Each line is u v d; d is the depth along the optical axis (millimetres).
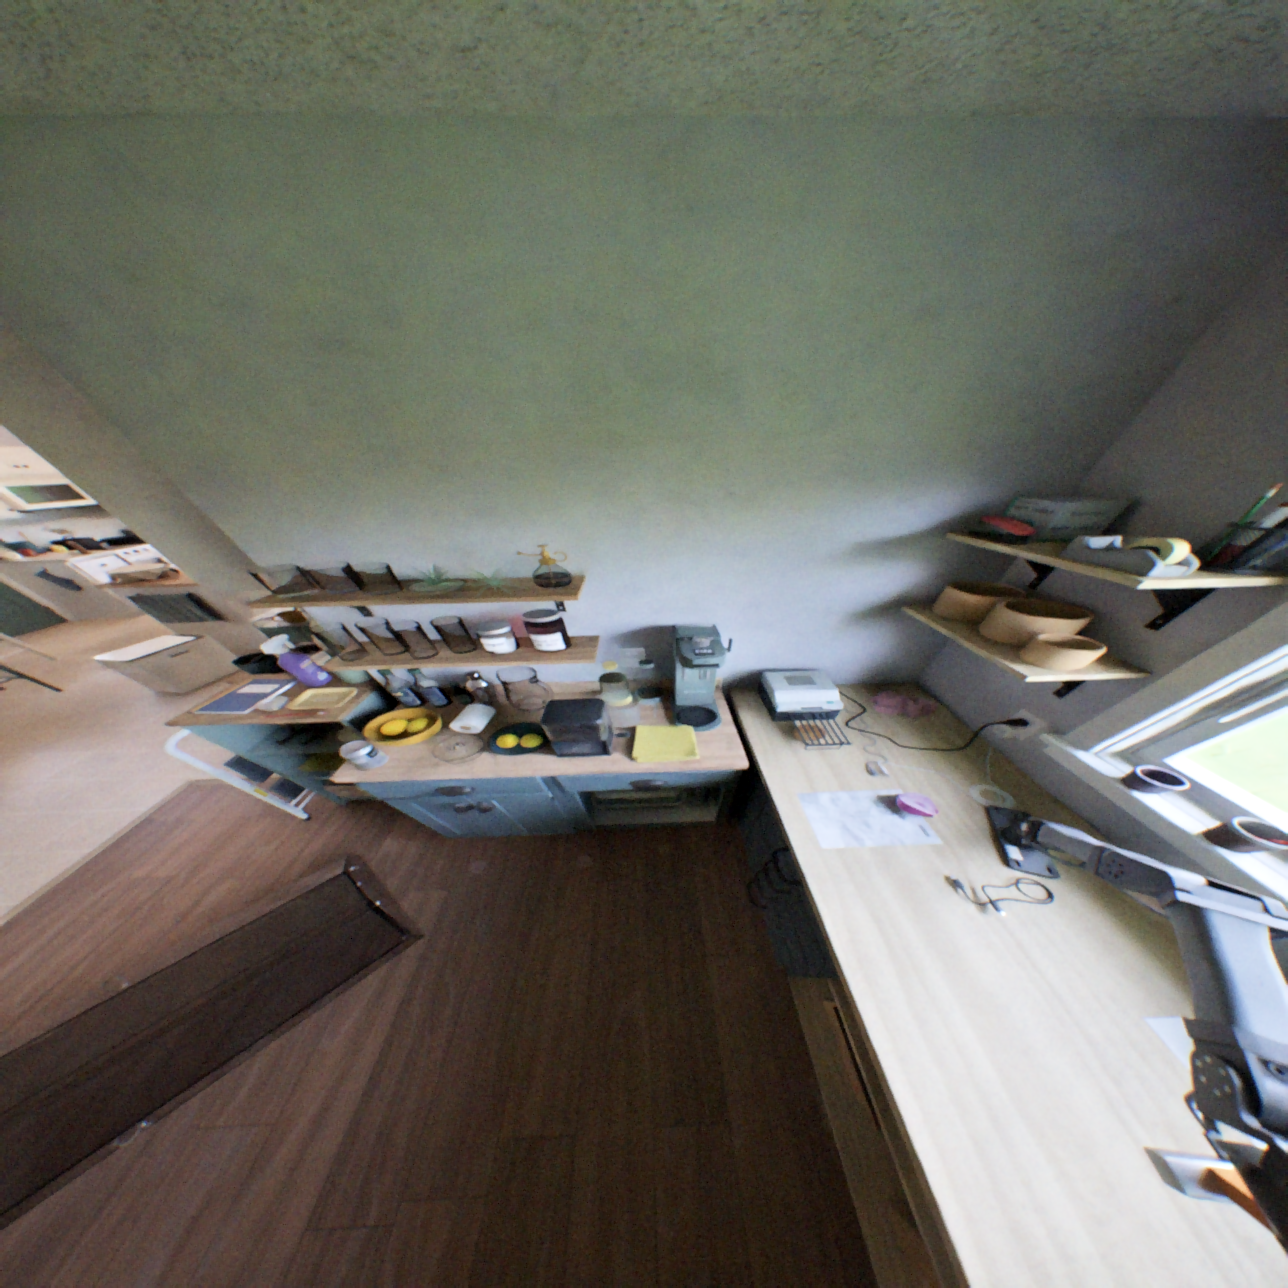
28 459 3423
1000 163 496
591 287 573
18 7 340
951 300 598
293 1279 736
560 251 543
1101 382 691
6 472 3292
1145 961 639
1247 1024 365
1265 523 551
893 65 404
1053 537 779
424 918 1310
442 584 888
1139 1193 440
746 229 533
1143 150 492
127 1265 751
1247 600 618
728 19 359
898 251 555
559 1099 936
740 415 713
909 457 783
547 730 941
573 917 1305
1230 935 420
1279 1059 344
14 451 3343
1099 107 458
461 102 438
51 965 1203
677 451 758
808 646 1239
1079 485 840
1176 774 739
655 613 1101
